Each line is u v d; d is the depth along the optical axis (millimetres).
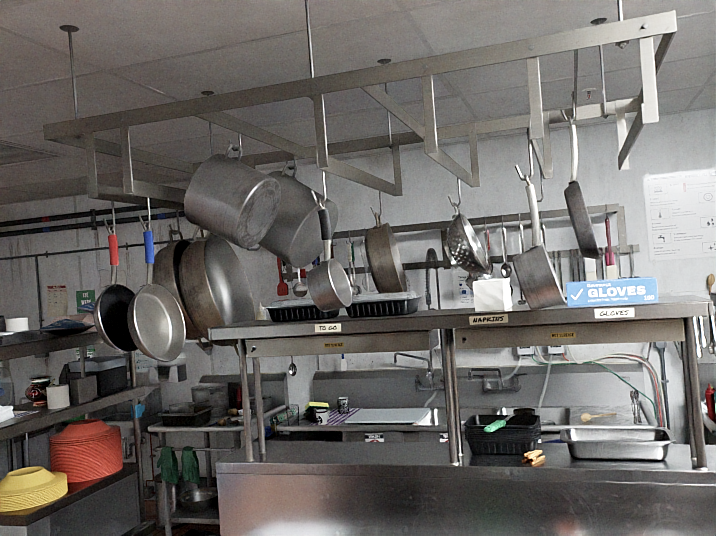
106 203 5639
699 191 4238
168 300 2345
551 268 1698
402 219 4842
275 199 2365
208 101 2013
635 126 1809
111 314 2283
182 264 2455
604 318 1824
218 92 3026
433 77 3056
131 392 2713
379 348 2124
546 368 4517
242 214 2193
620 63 3072
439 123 4009
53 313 5823
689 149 4255
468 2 2227
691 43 2868
